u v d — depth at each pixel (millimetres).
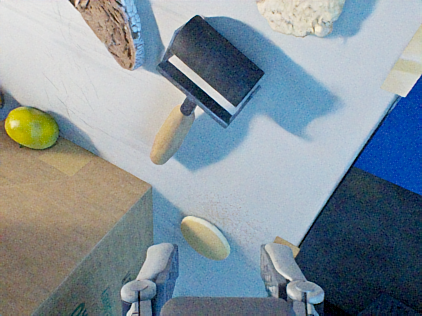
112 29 345
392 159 461
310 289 123
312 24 247
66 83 464
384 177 483
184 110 336
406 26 231
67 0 372
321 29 245
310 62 275
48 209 472
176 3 305
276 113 320
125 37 345
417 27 229
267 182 381
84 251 437
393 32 237
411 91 401
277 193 384
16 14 430
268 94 312
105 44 361
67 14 384
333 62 266
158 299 132
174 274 152
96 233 454
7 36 467
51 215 467
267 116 327
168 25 323
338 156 314
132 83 397
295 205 381
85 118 493
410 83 249
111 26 343
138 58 348
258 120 335
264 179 381
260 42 286
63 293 425
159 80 372
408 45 236
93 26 355
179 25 317
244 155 374
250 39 289
